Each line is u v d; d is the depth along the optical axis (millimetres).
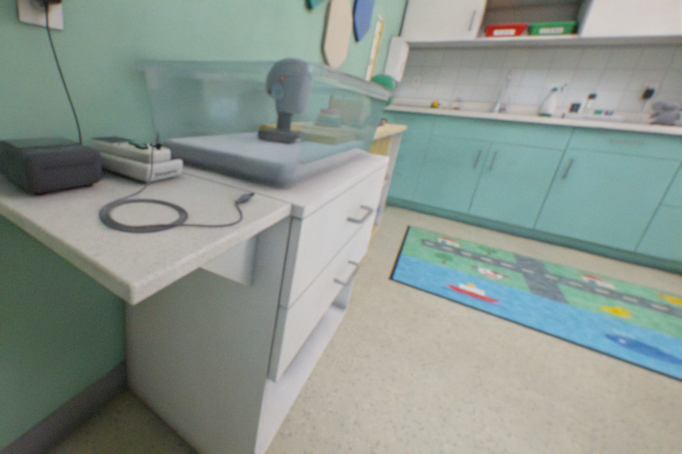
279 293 531
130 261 280
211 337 657
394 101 3154
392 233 2253
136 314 818
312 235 537
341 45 1639
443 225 2503
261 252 534
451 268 1803
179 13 762
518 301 1530
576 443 876
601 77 2331
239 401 644
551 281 1751
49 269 650
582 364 1167
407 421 897
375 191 970
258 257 540
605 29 2080
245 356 607
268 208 447
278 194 517
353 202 745
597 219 2096
